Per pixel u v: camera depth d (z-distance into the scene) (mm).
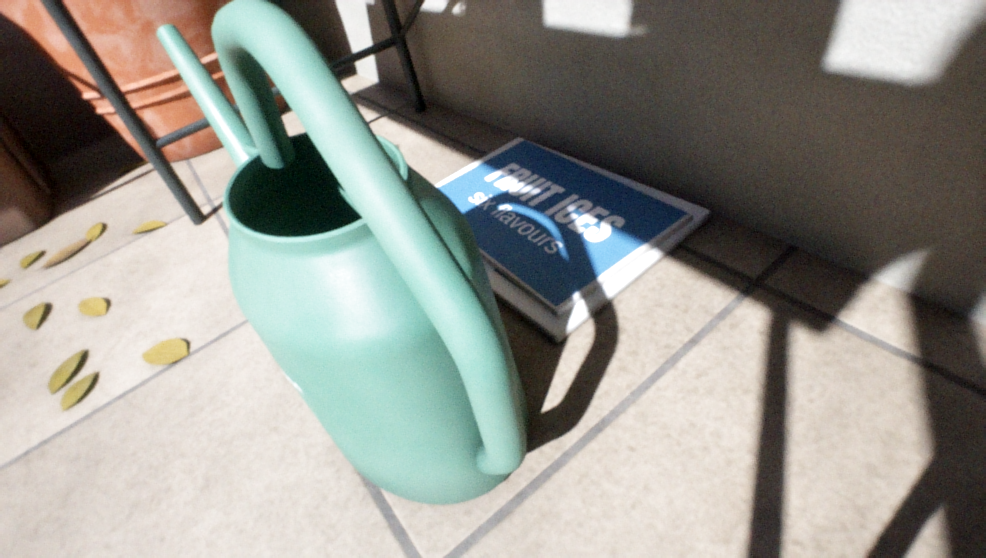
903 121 310
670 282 425
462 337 179
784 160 393
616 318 408
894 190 336
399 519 318
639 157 525
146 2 724
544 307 422
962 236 315
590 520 294
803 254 416
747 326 374
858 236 374
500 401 198
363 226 220
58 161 1097
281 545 320
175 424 420
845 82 326
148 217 754
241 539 329
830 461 288
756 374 342
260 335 262
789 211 413
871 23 297
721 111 416
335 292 223
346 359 228
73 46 535
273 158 302
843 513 266
